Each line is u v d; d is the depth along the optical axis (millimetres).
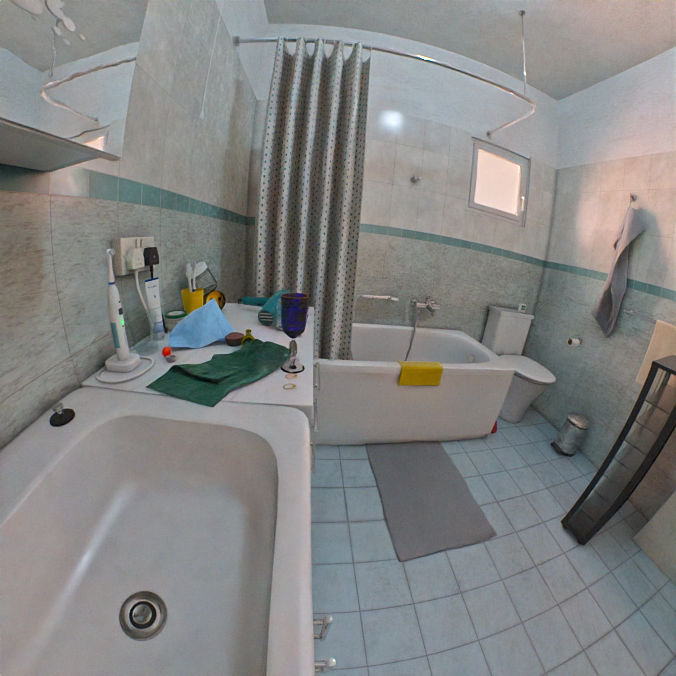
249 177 1510
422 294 1901
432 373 1324
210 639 178
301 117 991
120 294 517
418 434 1496
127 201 478
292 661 112
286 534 221
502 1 636
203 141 790
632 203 962
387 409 1405
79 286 378
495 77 1268
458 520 1022
